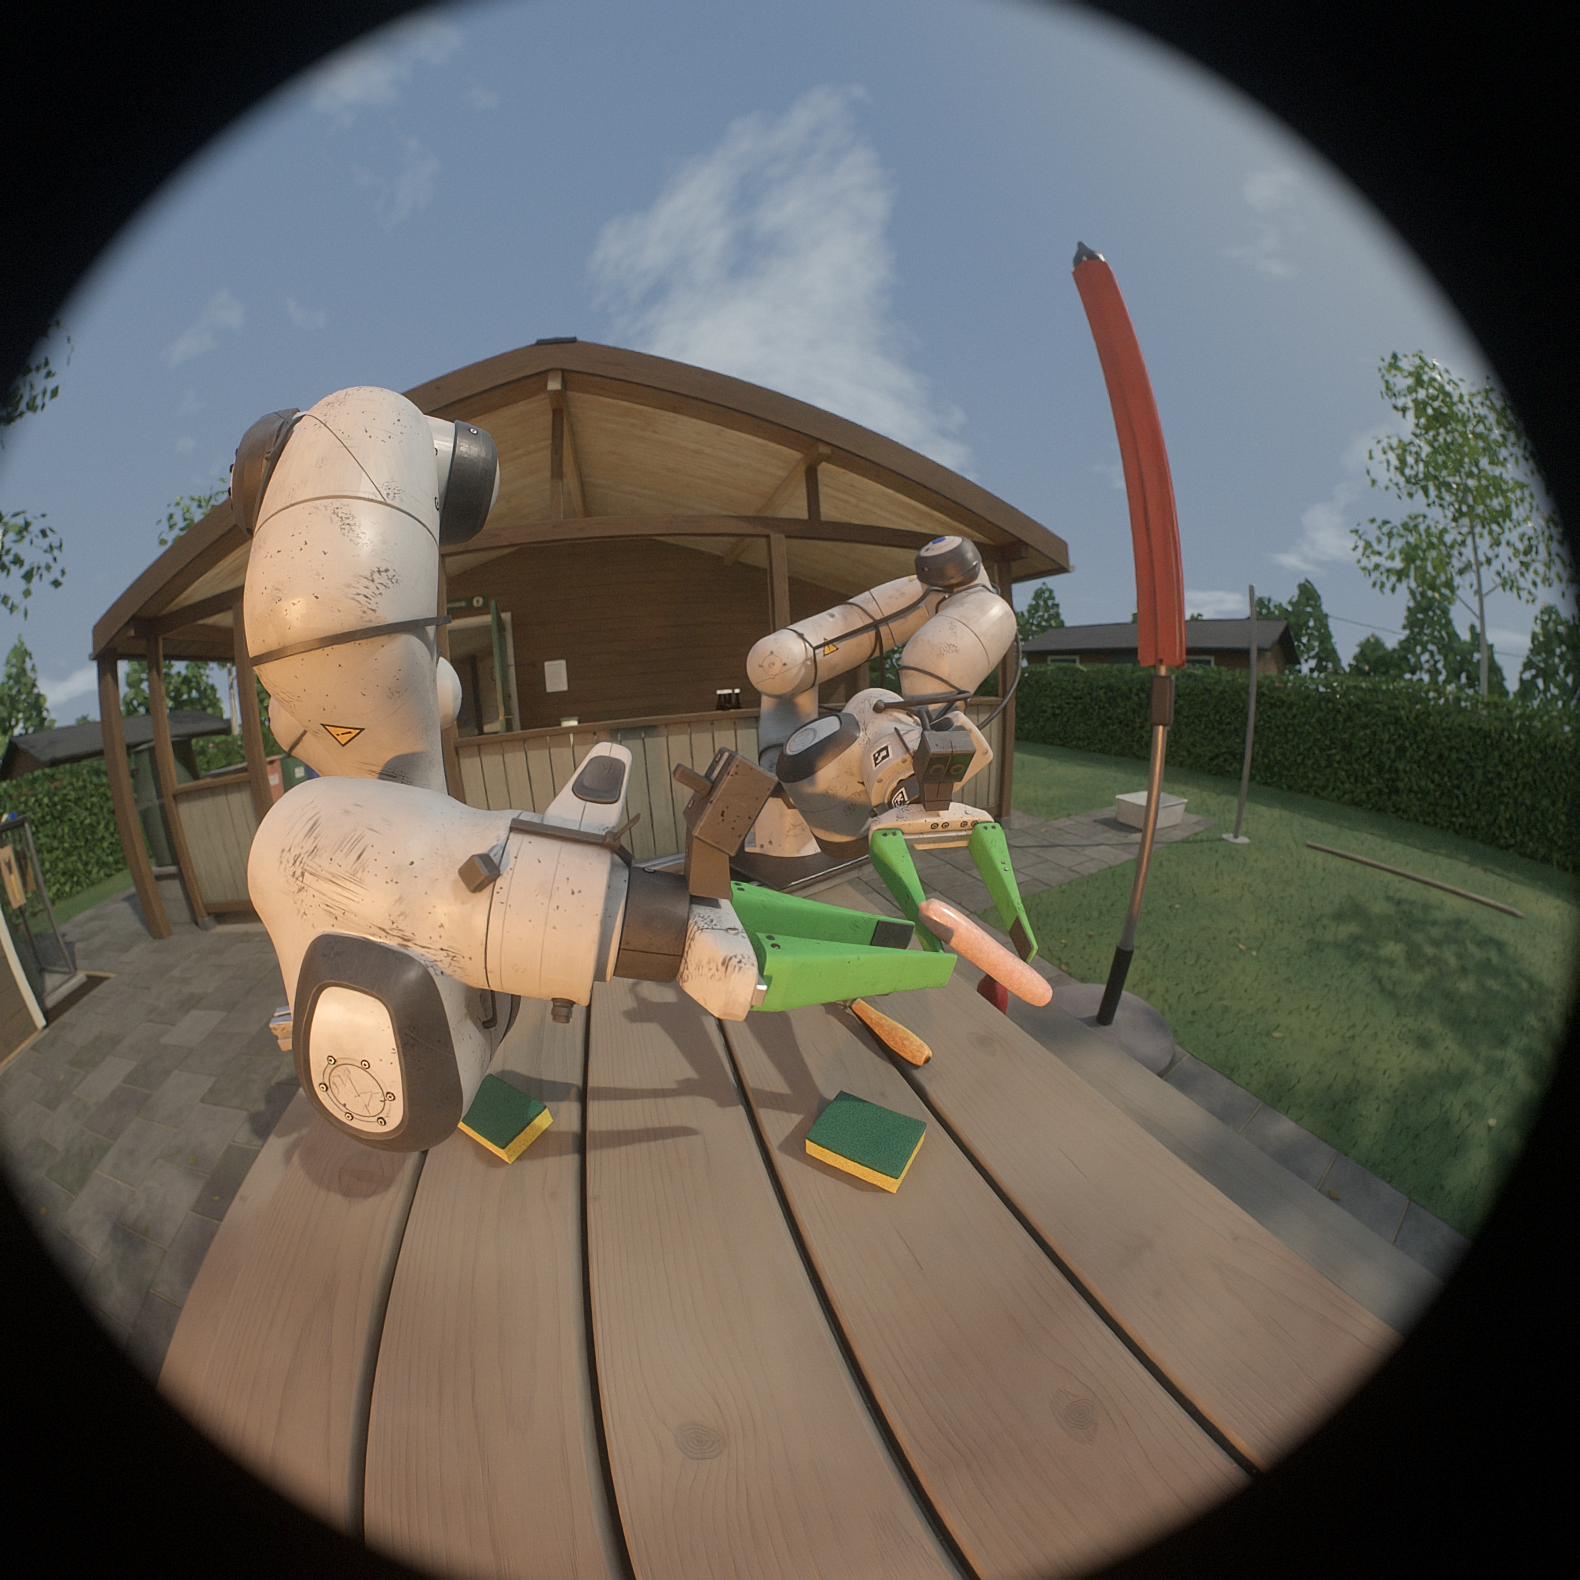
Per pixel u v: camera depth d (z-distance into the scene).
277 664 0.148
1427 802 1.780
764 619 4.870
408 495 0.175
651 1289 0.201
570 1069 0.408
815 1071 0.404
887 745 0.460
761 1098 0.375
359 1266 0.162
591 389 1.965
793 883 0.732
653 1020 0.489
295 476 0.132
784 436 2.259
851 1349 0.161
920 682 0.571
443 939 0.165
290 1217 0.173
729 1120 0.351
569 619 4.328
